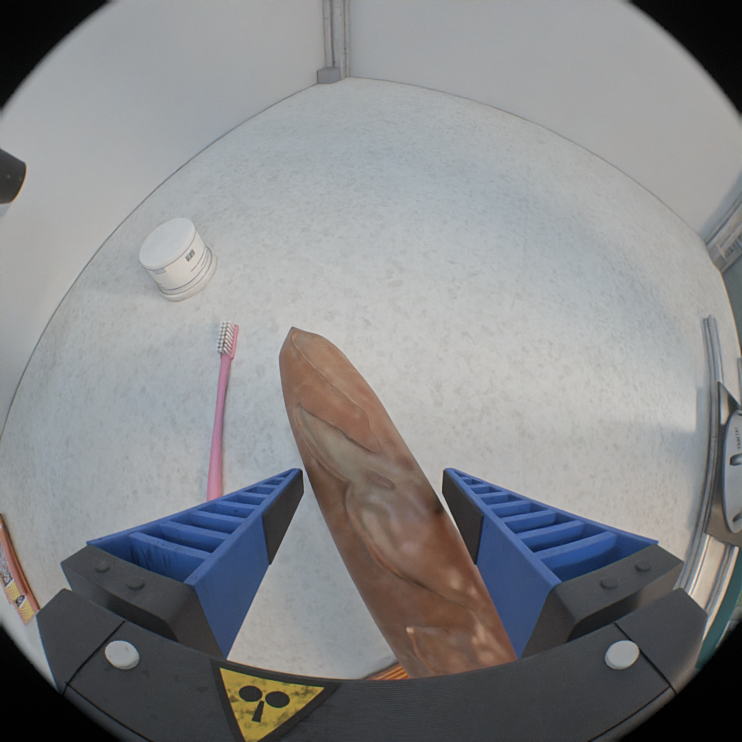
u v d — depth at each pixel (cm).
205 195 30.9
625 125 30.0
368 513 12.4
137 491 18.5
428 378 22.3
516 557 6.1
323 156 33.2
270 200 29.8
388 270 25.9
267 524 9.1
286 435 20.7
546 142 39.0
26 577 11.9
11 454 17.8
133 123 22.2
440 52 36.9
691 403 21.3
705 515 15.5
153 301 24.9
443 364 22.7
